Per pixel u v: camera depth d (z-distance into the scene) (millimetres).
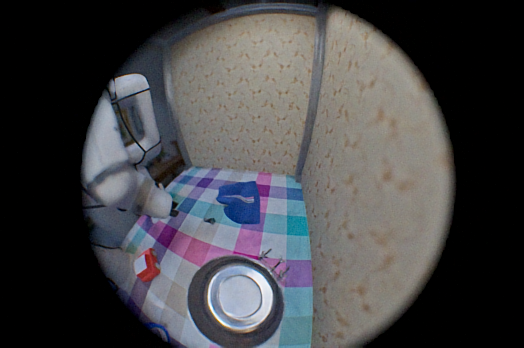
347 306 58
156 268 127
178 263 173
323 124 247
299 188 448
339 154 174
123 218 464
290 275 192
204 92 297
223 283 165
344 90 128
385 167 71
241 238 266
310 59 193
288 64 220
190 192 390
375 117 76
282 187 449
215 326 74
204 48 165
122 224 437
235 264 204
